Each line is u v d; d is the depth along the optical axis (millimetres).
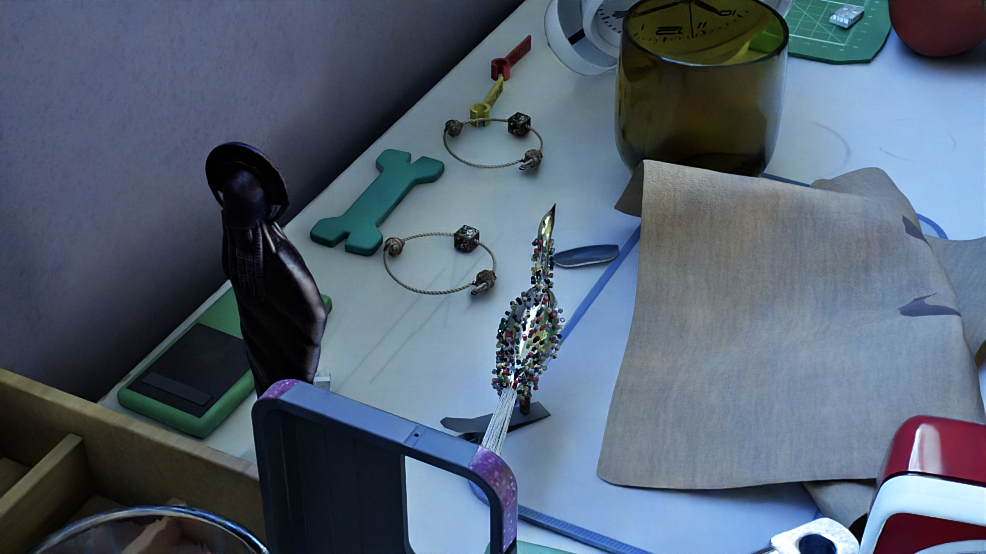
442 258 713
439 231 730
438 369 650
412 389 640
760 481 575
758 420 592
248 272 525
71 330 630
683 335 659
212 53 667
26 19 554
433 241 724
